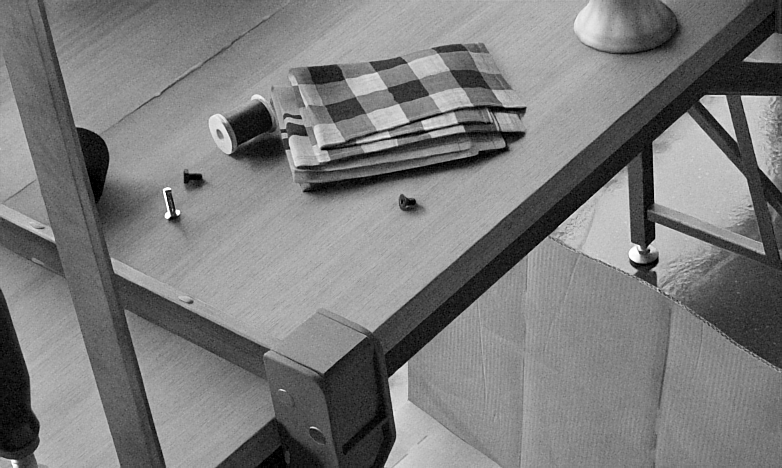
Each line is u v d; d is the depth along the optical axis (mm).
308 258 1316
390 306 1263
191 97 1499
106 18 1617
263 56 1533
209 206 1380
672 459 2306
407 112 1409
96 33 1600
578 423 2430
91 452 1189
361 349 1152
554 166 1362
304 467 1203
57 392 1239
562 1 1539
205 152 1436
